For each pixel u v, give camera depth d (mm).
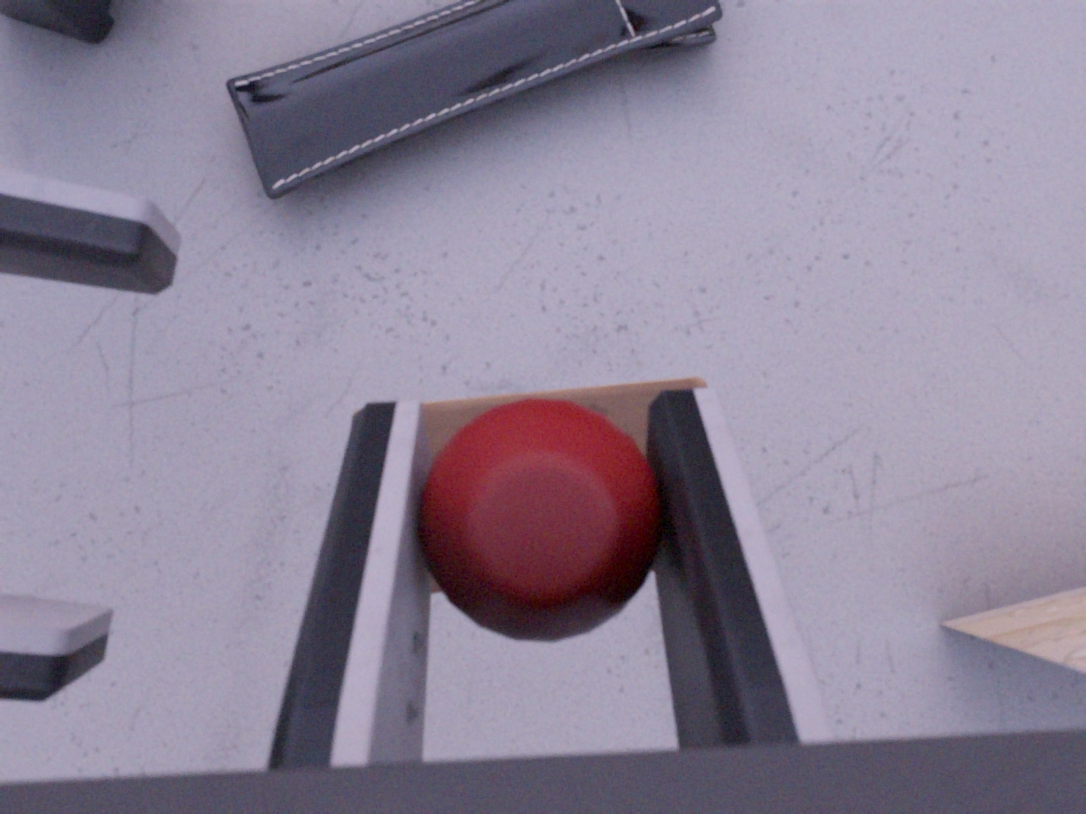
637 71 309
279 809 62
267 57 315
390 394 300
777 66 308
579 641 289
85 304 308
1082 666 204
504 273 303
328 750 77
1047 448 290
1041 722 281
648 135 307
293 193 309
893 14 308
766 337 298
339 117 293
